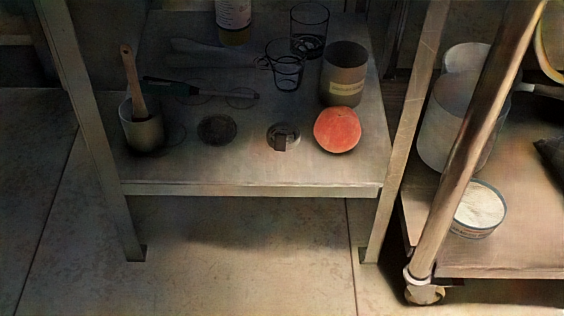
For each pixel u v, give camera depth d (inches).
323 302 42.33
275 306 42.07
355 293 42.95
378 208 38.95
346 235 46.49
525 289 43.25
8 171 50.86
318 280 43.60
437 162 41.83
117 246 45.53
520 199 40.78
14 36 55.32
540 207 40.30
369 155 38.80
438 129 39.98
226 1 43.63
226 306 42.02
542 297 42.80
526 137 45.11
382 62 49.09
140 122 36.42
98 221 47.19
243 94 42.01
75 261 44.53
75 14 51.42
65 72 30.00
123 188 37.46
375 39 53.29
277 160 38.40
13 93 58.11
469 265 36.96
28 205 48.27
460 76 41.92
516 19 22.83
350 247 45.78
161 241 45.90
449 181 30.80
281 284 43.33
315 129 37.93
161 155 38.60
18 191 49.30
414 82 30.37
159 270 44.06
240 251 45.33
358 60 41.70
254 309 41.88
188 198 48.96
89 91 31.01
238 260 44.75
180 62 44.14
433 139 40.92
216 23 46.39
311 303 42.26
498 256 37.46
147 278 43.56
